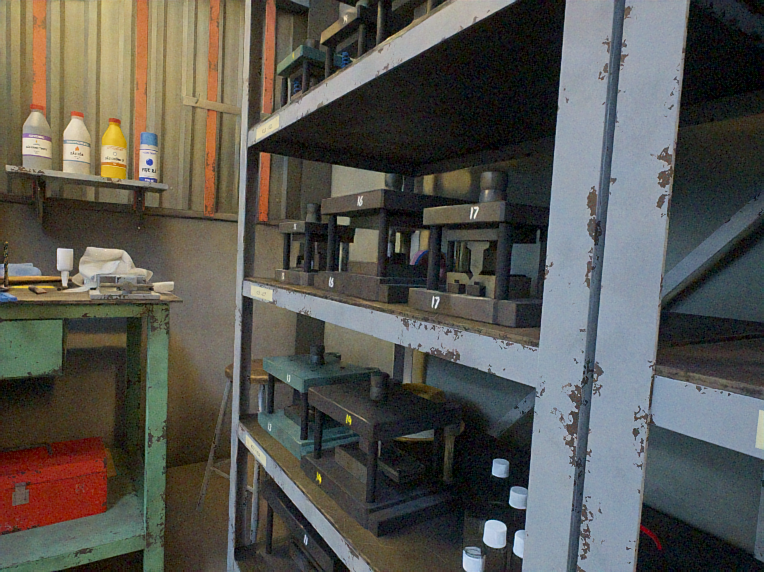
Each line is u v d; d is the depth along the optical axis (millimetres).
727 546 847
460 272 711
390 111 1044
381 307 725
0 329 1146
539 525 470
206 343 2205
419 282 857
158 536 1380
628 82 398
